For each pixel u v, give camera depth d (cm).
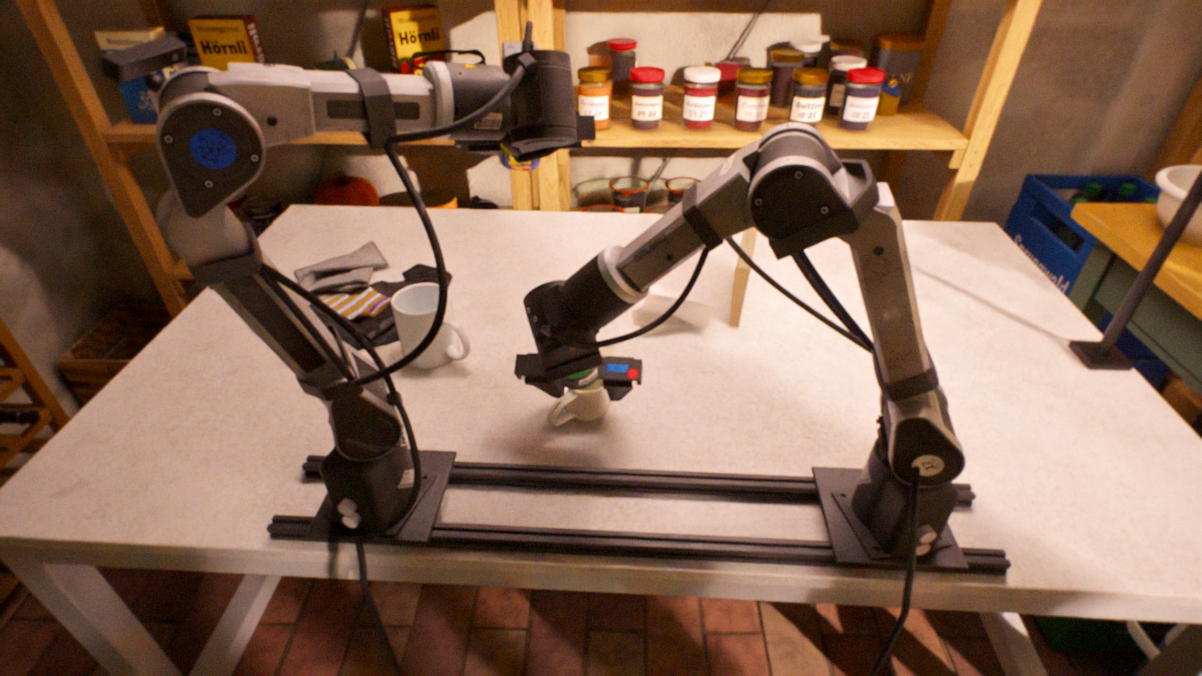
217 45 140.8
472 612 141.4
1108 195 174.9
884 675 130.4
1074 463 78.6
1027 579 66.0
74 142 179.8
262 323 52.2
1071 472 77.5
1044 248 164.6
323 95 45.6
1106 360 92.9
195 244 46.7
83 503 73.5
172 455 79.4
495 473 74.5
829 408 86.4
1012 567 67.1
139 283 208.3
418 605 142.7
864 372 92.5
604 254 56.6
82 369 180.3
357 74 47.7
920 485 60.0
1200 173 78.0
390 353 95.8
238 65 45.5
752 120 135.9
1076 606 68.3
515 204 145.3
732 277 113.4
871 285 51.1
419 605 142.7
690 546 66.6
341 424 58.8
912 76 149.4
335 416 58.0
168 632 137.3
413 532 67.2
